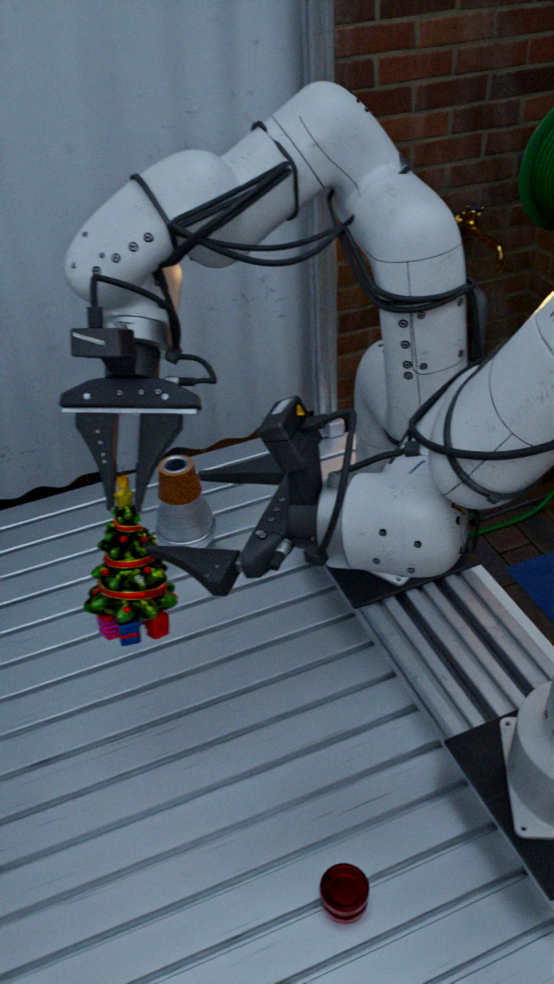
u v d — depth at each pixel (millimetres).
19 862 796
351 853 782
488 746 813
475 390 534
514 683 911
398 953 708
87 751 884
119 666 974
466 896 748
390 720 911
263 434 603
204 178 670
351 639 990
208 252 723
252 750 876
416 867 768
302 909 746
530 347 495
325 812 816
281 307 1218
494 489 541
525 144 2279
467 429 533
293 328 1255
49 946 726
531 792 735
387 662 957
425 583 998
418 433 582
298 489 637
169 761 884
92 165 993
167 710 922
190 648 991
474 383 540
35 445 1206
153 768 878
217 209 672
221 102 1013
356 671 952
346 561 633
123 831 810
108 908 751
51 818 824
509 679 883
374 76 2011
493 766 795
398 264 679
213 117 1021
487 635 941
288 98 1047
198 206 668
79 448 1243
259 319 1233
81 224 1032
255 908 745
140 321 730
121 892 762
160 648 1003
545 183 1878
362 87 2014
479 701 891
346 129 691
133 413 753
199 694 937
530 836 733
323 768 855
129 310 729
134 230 679
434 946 711
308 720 903
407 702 915
